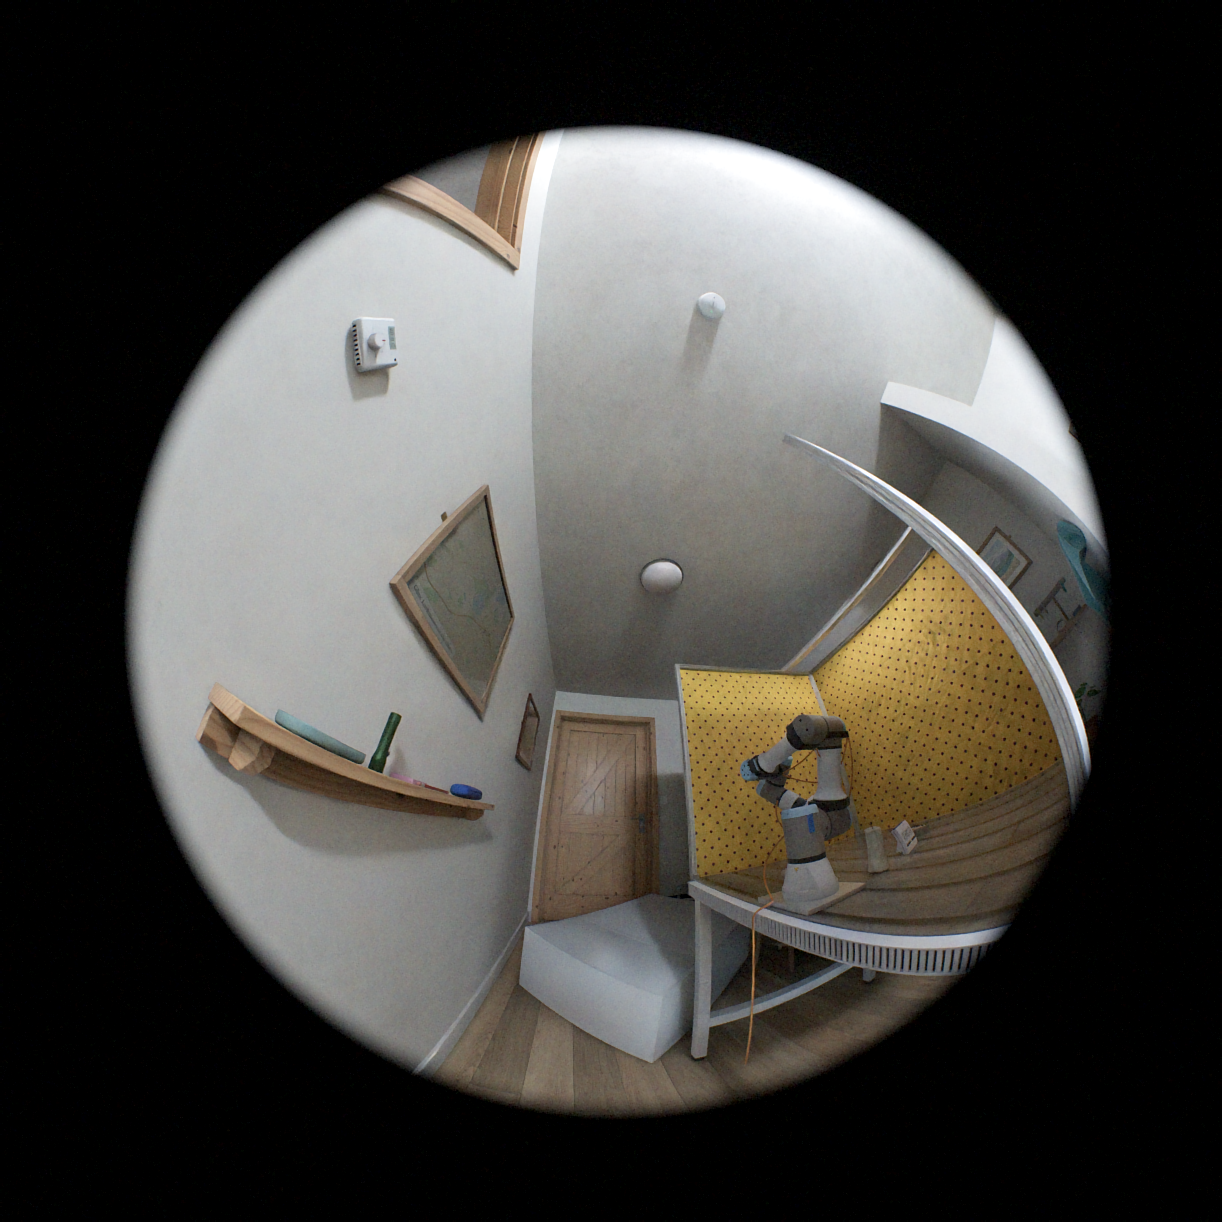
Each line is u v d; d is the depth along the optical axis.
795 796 0.597
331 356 0.134
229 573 0.105
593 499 1.272
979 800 0.305
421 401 0.347
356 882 0.219
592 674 2.608
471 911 0.610
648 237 0.387
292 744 0.143
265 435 0.103
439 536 0.510
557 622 2.014
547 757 2.433
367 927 0.188
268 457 0.119
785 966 0.613
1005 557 0.504
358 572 0.315
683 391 0.867
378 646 0.378
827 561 1.463
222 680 0.097
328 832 0.206
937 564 0.631
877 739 0.839
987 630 0.419
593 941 0.738
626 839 2.069
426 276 0.180
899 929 0.101
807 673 1.355
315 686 0.239
